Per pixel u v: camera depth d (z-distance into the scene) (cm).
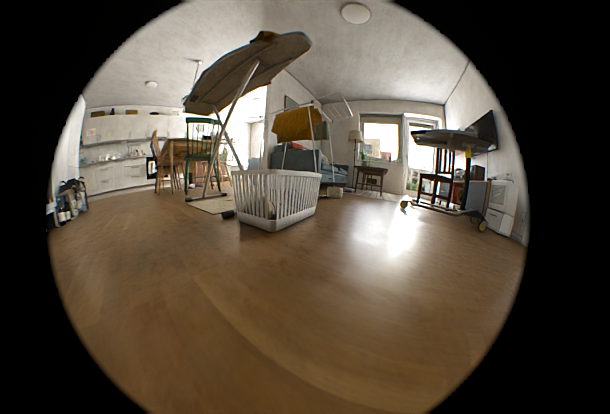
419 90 149.1
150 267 21.2
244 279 23.5
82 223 31.3
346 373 8.4
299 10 53.0
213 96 75.4
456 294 13.6
